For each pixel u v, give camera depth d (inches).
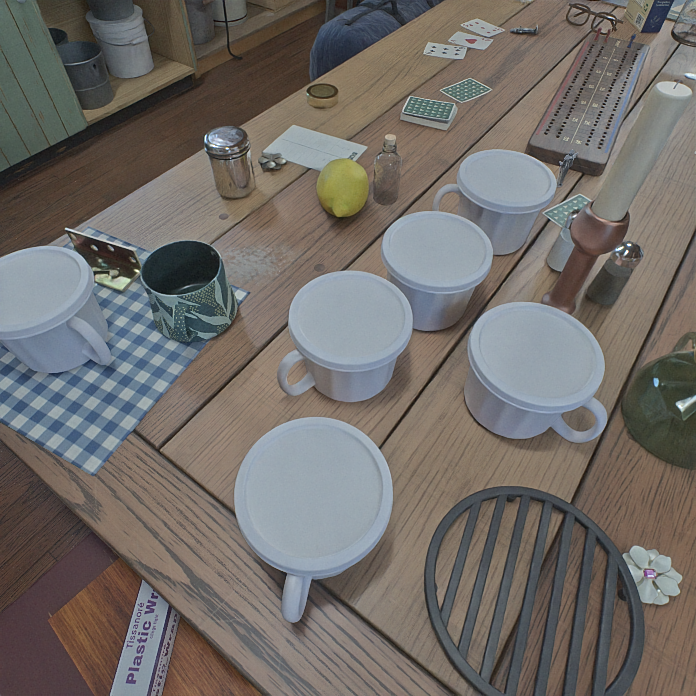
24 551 45.86
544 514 17.77
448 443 20.19
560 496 18.89
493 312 19.44
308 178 31.03
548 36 44.04
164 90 94.72
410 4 57.11
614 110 34.62
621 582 16.67
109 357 21.19
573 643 15.37
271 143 33.35
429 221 22.91
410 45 42.69
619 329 23.86
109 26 85.30
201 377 22.03
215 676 25.24
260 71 103.55
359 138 33.83
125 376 21.99
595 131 32.80
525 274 26.06
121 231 27.86
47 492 49.23
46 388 21.58
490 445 20.15
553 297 21.75
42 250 21.38
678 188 30.68
